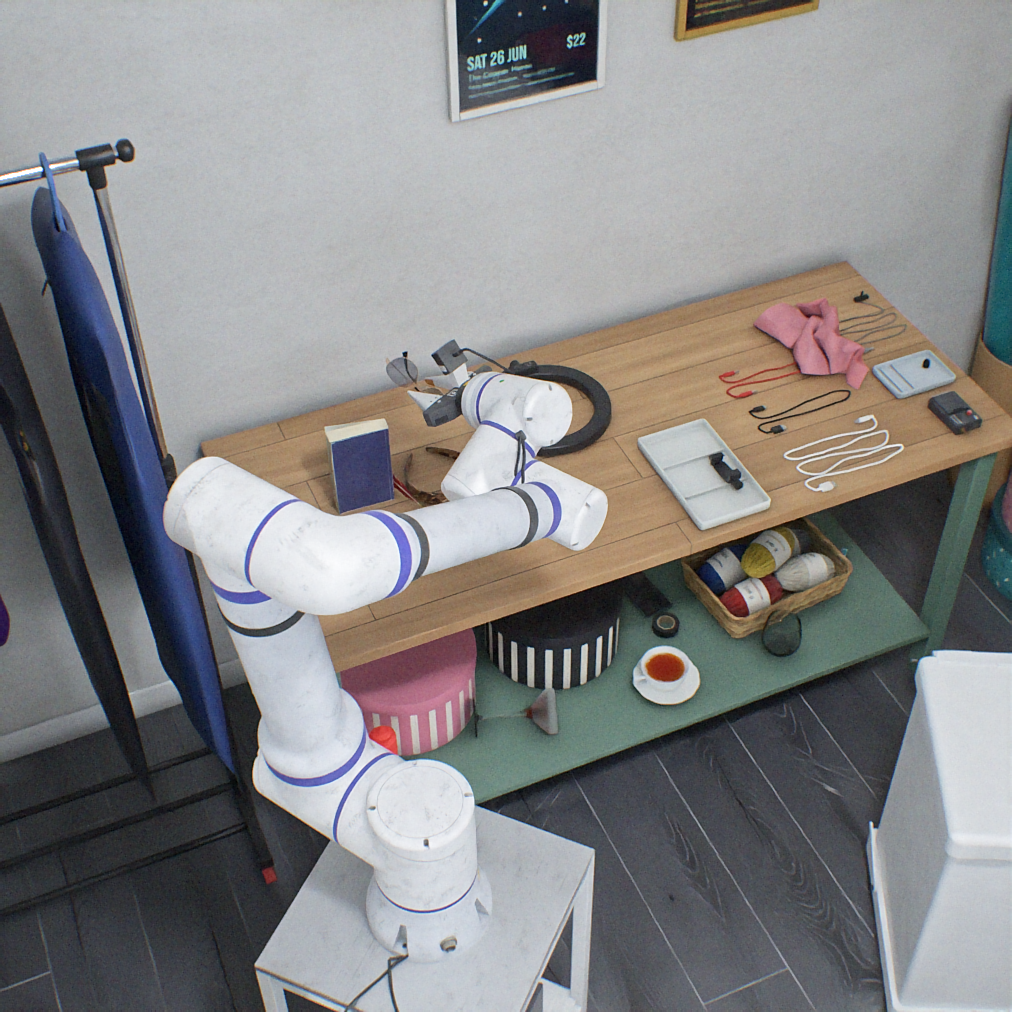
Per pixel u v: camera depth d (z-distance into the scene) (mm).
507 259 3007
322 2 2492
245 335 2866
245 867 3138
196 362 2860
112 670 2406
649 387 3060
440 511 1966
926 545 3782
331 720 2133
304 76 2566
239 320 2838
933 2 3024
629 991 2924
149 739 3381
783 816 3209
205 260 2722
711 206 3137
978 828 2422
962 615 3612
